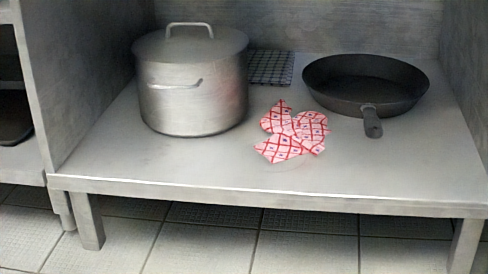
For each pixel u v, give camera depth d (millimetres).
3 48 1556
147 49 1008
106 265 1023
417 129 1052
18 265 1017
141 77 1009
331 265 1015
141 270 1013
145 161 969
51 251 1059
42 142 903
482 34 957
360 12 1352
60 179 938
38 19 840
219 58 963
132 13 1268
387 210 867
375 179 903
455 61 1180
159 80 977
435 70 1318
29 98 862
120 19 1196
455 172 913
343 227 1114
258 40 1432
